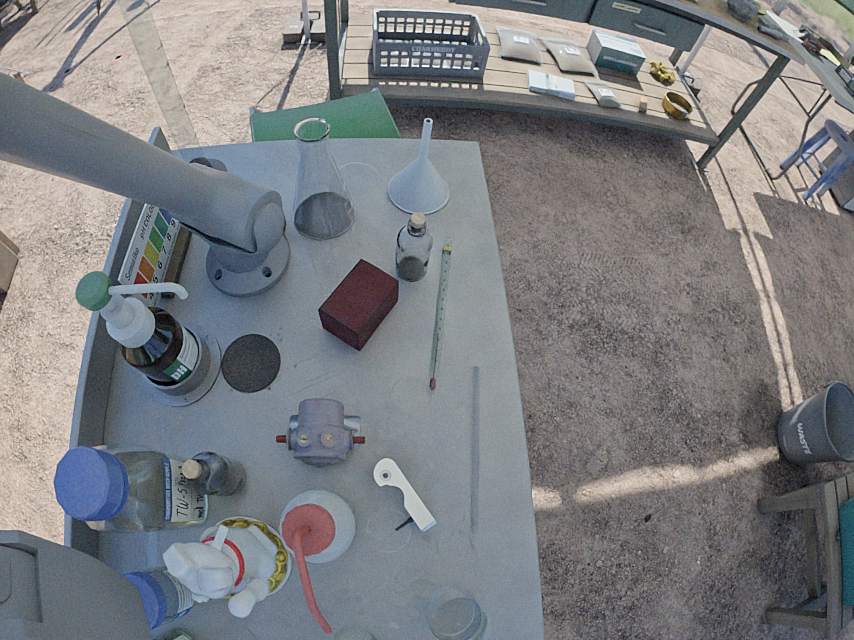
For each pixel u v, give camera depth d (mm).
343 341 469
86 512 224
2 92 124
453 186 571
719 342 1444
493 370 476
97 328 398
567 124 1802
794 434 1225
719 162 1879
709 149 1719
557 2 1087
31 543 188
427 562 393
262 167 555
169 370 378
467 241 538
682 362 1392
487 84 1543
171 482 313
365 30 1627
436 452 436
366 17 1677
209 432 418
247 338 458
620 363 1364
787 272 1649
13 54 1868
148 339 340
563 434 1254
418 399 455
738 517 1192
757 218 1757
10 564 164
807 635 1014
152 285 281
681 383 1359
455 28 1698
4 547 169
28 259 1285
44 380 1130
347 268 506
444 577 389
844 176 1876
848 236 1882
